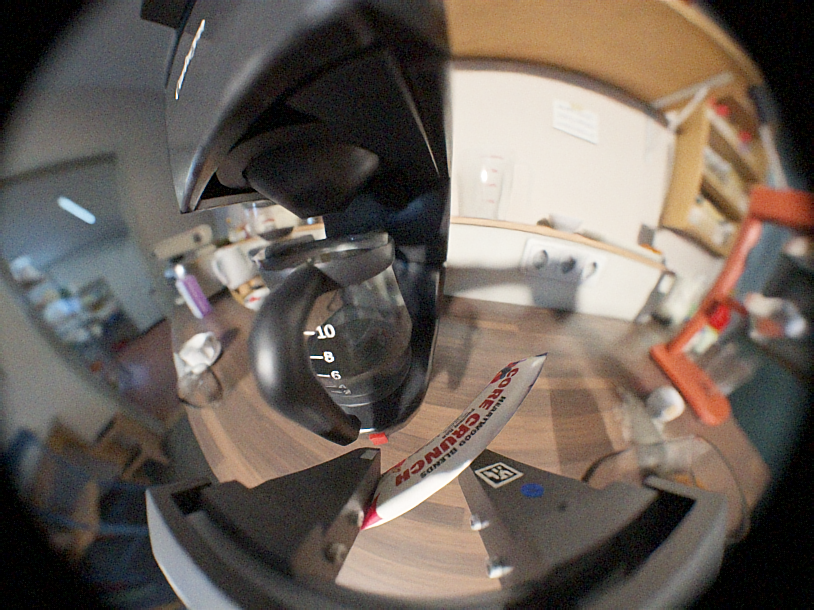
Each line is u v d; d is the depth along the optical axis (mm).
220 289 448
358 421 78
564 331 211
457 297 346
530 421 110
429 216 150
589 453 52
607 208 185
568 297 247
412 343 187
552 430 92
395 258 189
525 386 65
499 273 288
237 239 624
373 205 161
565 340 193
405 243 174
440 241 161
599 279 195
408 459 67
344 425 53
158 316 1427
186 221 557
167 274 312
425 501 67
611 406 76
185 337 219
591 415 83
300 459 94
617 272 165
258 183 54
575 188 211
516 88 137
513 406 60
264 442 99
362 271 79
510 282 289
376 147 55
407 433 125
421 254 175
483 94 177
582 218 237
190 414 88
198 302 287
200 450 338
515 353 195
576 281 218
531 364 73
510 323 254
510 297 305
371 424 106
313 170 56
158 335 1150
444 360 204
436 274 182
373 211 165
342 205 89
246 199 86
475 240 274
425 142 51
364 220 174
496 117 203
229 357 195
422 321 222
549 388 135
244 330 263
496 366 183
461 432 64
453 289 344
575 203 230
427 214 149
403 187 141
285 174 52
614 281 176
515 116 183
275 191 61
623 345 135
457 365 194
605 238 167
